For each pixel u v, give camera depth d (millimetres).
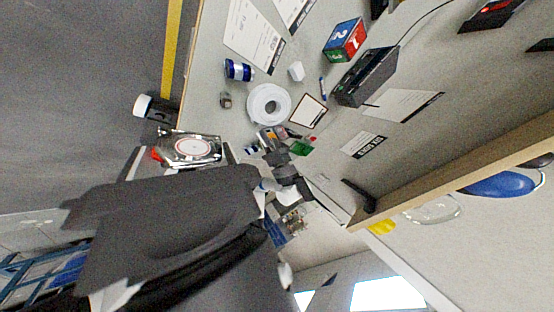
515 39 353
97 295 192
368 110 597
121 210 60
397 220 479
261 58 302
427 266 413
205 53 249
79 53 558
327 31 331
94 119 741
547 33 322
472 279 353
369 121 591
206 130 380
